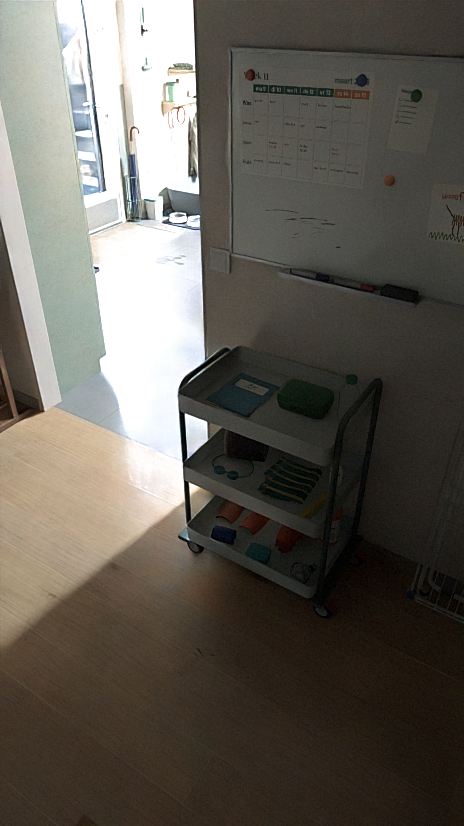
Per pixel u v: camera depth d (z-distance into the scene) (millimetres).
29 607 2166
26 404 3229
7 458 2861
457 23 1340
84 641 2052
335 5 1457
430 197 1549
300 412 1882
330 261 1800
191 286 4525
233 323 2151
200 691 1903
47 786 1672
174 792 1660
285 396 1888
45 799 1645
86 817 834
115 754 1744
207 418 1865
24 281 2788
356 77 1500
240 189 1845
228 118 1763
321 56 1521
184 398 1877
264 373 2109
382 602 2180
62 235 2938
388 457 2070
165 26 5325
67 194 2883
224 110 1757
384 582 2254
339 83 1530
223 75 1704
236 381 2051
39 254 2855
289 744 1767
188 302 4292
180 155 6071
